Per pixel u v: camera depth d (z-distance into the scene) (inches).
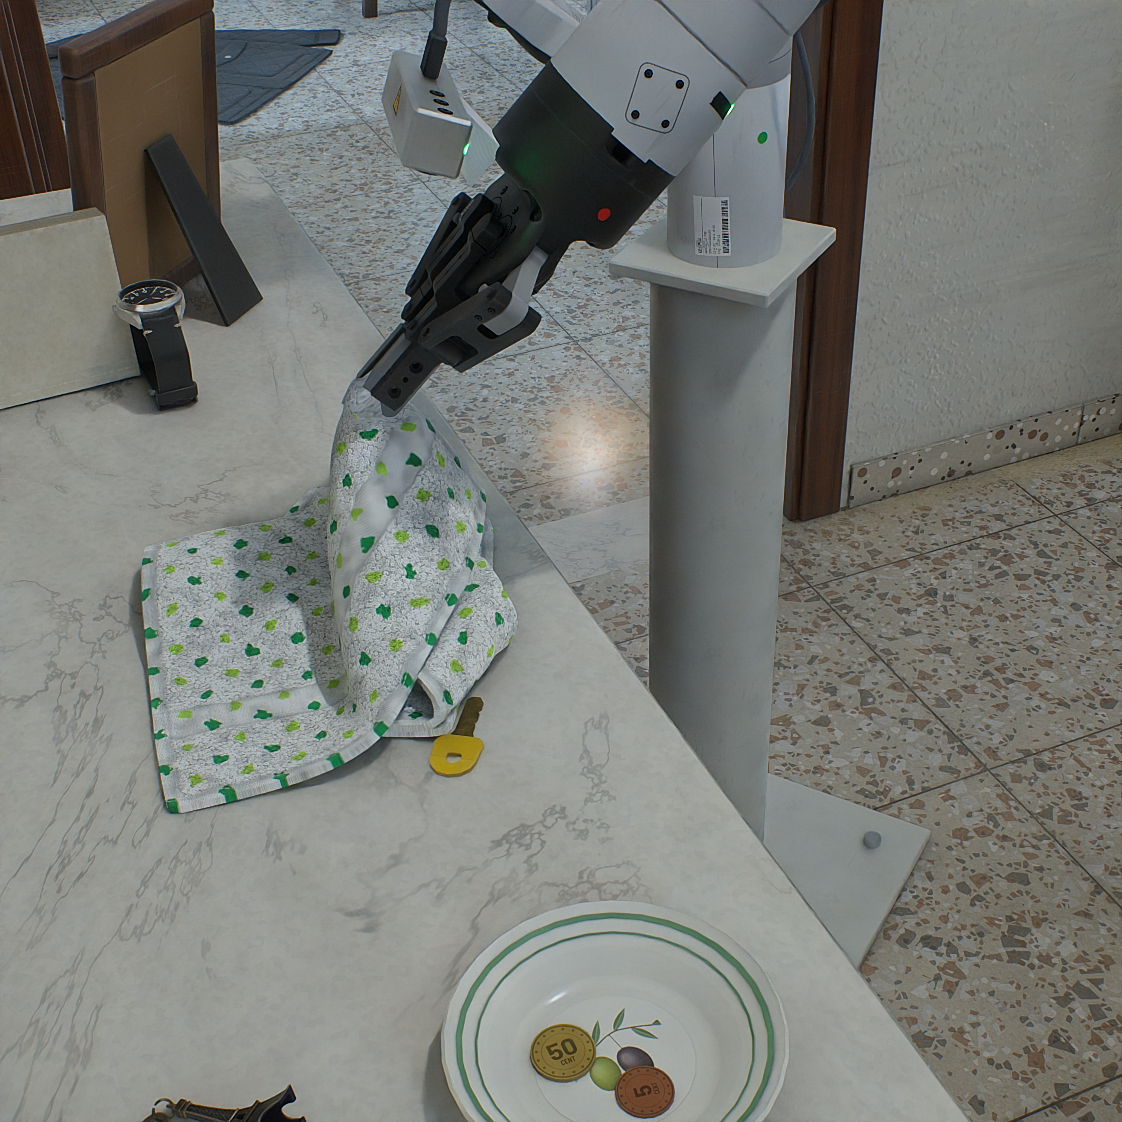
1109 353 93.48
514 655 30.84
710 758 60.48
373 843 26.84
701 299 49.59
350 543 29.46
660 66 26.17
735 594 56.08
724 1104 21.80
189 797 27.64
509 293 26.81
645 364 106.04
